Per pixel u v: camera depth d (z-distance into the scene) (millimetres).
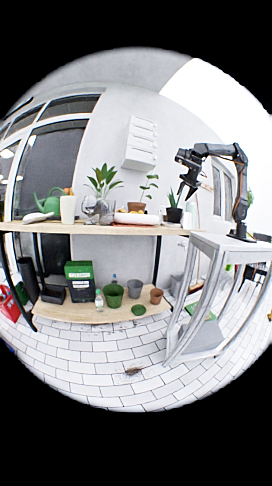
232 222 2105
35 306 448
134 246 1097
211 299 235
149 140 804
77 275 697
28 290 544
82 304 711
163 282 1298
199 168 309
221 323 570
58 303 603
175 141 1116
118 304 747
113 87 665
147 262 1173
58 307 576
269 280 161
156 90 838
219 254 223
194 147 357
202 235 384
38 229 300
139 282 997
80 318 553
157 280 1258
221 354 221
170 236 1235
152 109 938
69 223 379
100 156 865
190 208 626
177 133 1113
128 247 1077
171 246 1259
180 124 1114
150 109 930
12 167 509
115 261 1048
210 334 363
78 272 702
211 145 316
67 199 351
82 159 811
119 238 1035
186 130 1162
